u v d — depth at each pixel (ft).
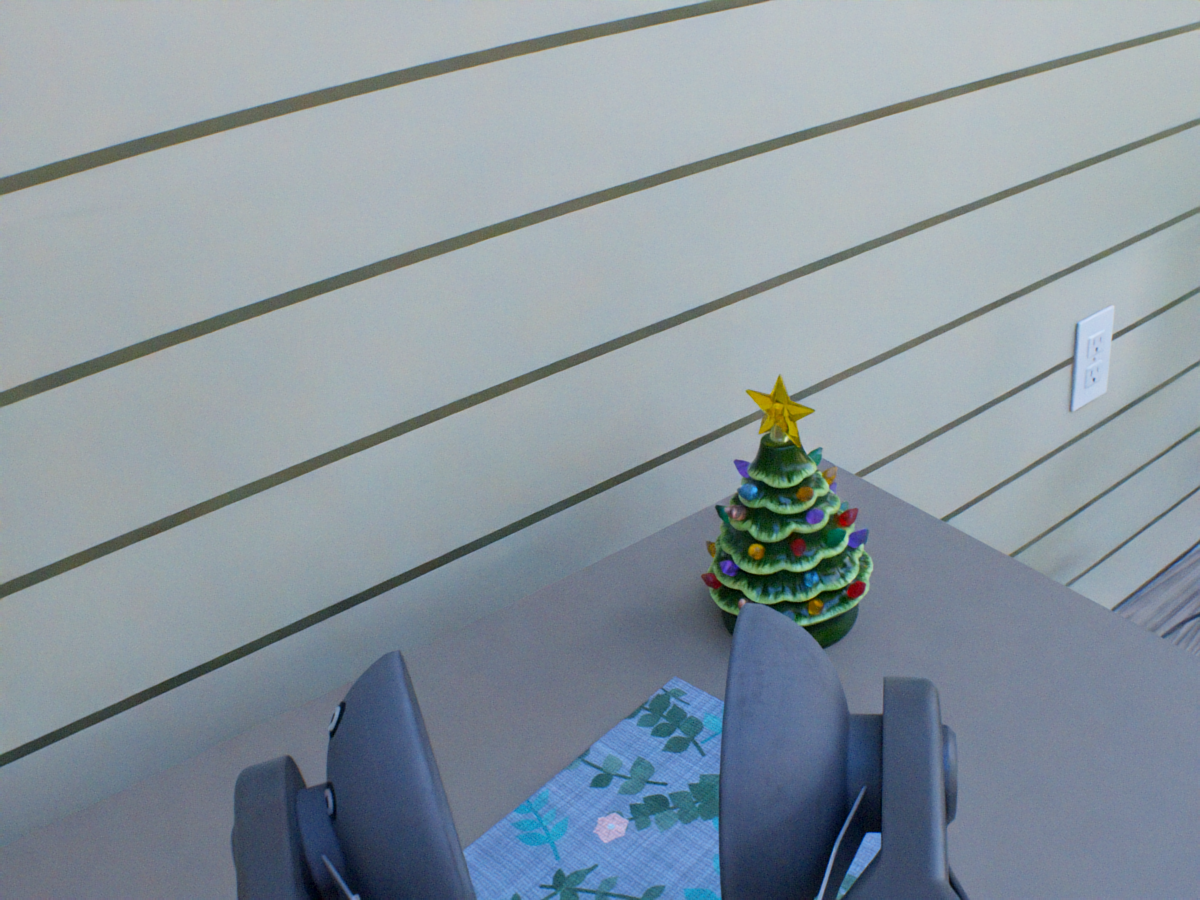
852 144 2.868
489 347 2.447
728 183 2.674
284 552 2.326
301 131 2.033
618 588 2.286
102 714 2.200
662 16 2.398
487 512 2.603
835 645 2.040
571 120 2.362
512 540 2.676
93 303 1.918
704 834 1.672
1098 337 3.880
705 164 2.613
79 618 2.102
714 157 2.621
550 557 2.766
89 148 1.821
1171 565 5.054
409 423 2.396
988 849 1.577
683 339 2.767
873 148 2.918
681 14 2.424
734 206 2.711
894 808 0.344
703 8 2.452
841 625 2.036
